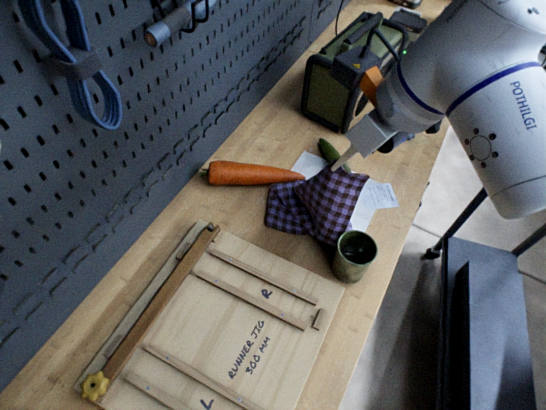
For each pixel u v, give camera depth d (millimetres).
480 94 377
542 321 1738
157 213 860
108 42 533
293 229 858
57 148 532
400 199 927
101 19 506
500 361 1317
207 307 731
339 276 780
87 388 596
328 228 773
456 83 395
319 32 1325
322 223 774
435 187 2182
